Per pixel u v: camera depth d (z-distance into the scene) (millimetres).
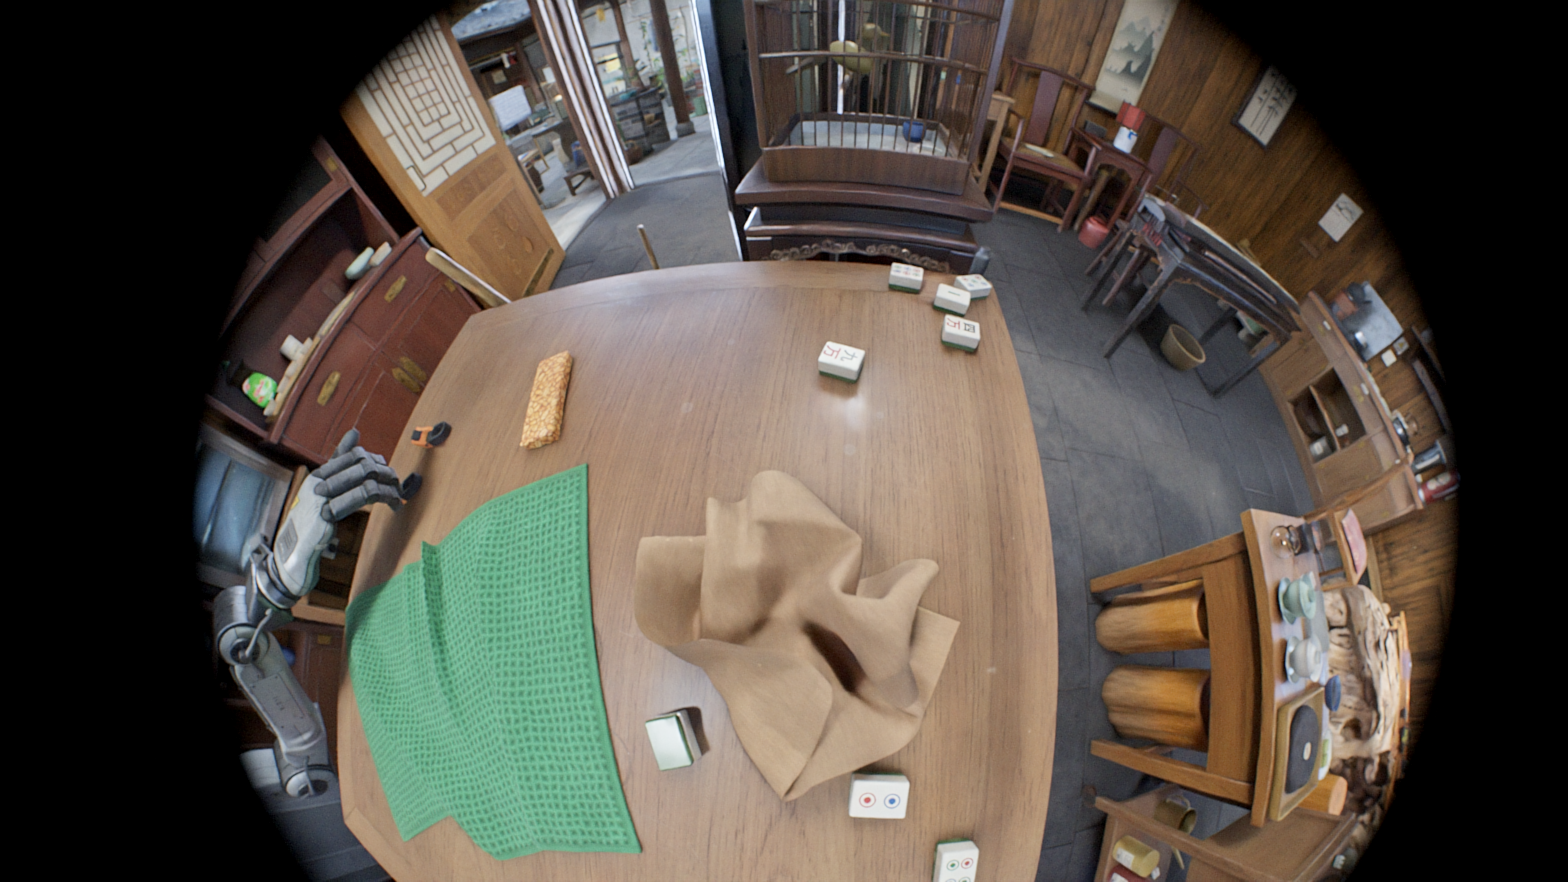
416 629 214
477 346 352
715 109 346
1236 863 209
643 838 177
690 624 226
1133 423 1204
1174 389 1298
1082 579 987
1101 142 1116
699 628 228
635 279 369
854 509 261
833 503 263
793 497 209
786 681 171
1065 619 946
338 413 469
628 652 225
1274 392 1354
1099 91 952
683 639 214
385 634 209
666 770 182
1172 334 1261
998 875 165
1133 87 810
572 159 2426
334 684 447
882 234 355
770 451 278
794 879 171
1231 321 1666
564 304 363
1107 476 1114
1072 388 1252
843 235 362
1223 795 326
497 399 310
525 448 285
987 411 292
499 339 351
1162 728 614
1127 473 1120
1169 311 1560
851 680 209
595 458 278
